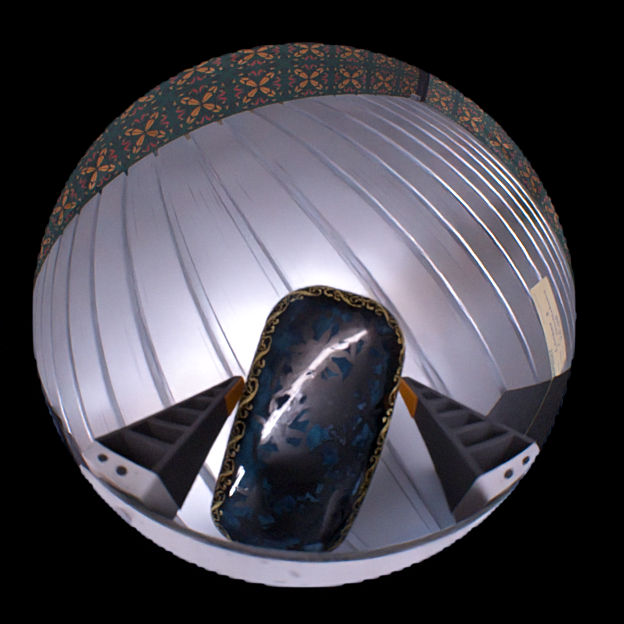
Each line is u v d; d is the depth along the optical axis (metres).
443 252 0.174
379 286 0.164
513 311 0.158
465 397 0.137
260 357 0.115
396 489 0.118
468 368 0.143
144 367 0.143
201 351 0.148
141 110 0.149
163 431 0.072
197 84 0.169
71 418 0.121
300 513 0.085
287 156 0.212
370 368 0.109
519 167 0.226
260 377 0.110
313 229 0.179
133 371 0.142
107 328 0.152
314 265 0.168
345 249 0.179
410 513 0.109
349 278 0.165
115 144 0.172
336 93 0.291
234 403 0.111
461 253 0.175
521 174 0.235
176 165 0.216
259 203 0.188
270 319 0.122
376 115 0.266
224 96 0.219
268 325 0.121
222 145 0.225
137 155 0.224
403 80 0.268
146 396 0.136
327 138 0.227
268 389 0.107
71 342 0.146
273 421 0.101
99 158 0.168
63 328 0.150
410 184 0.202
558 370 0.134
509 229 0.194
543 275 0.174
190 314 0.156
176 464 0.056
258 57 0.159
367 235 0.177
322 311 0.119
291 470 0.093
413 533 0.101
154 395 0.137
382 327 0.117
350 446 0.098
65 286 0.167
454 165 0.224
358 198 0.191
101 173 0.197
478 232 0.185
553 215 0.190
